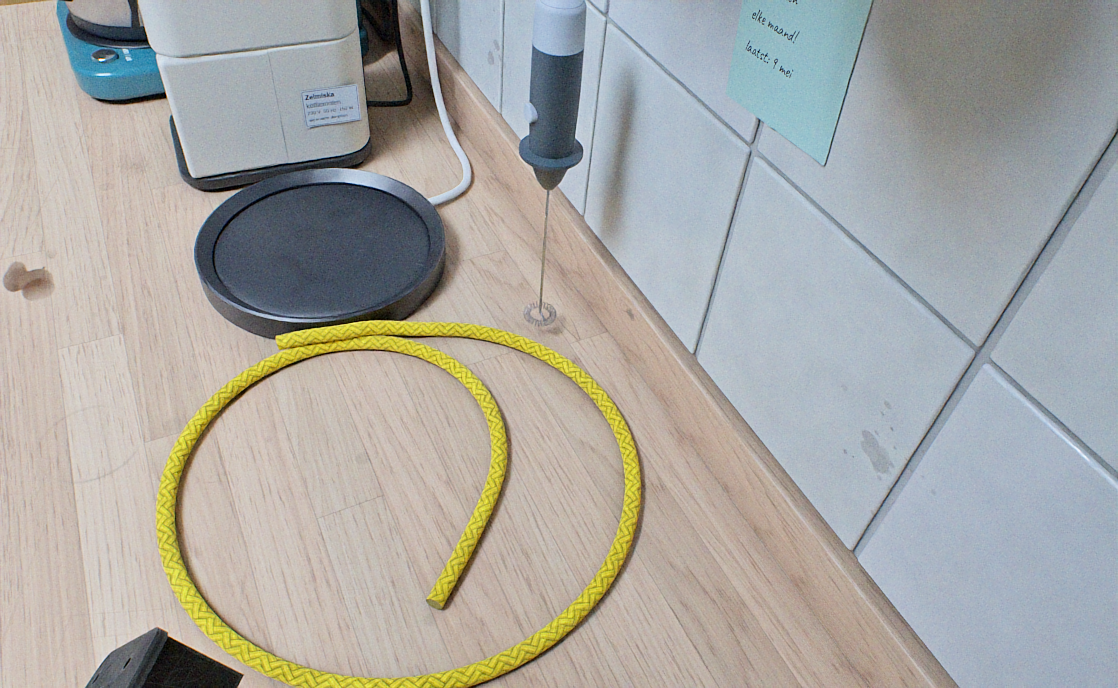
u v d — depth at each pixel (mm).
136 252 618
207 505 474
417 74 839
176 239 632
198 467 491
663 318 537
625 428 527
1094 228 264
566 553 472
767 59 378
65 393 521
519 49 624
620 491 505
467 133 759
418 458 509
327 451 507
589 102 547
